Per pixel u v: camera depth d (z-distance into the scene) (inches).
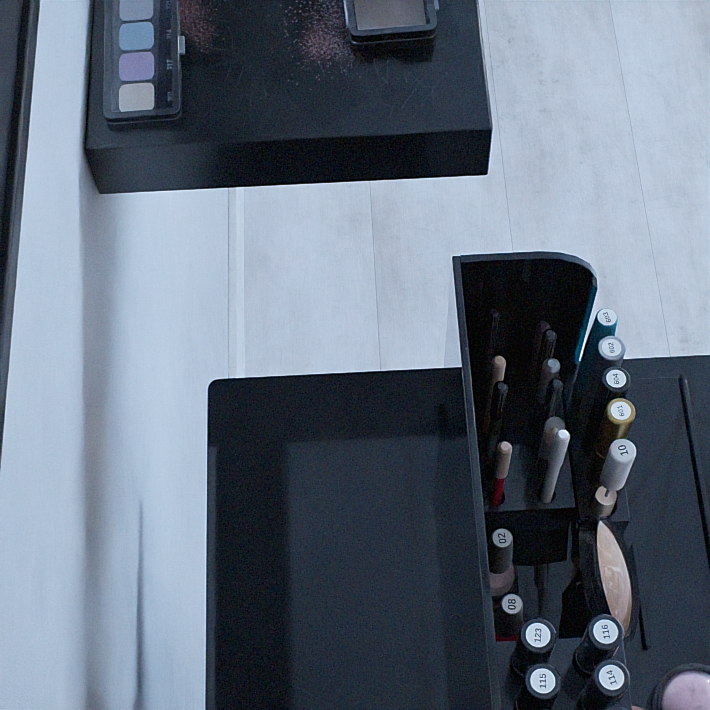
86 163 33.27
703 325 72.37
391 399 39.31
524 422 36.20
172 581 44.51
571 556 36.09
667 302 73.06
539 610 35.43
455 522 35.57
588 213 75.81
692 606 35.38
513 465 35.64
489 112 33.01
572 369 37.41
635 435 37.67
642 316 72.70
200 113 33.18
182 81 33.65
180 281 50.45
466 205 76.24
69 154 31.27
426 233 75.44
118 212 37.57
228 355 67.75
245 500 37.97
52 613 27.34
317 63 33.82
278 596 36.66
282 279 74.28
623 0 82.91
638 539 36.27
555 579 35.81
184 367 50.39
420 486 38.04
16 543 24.79
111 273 36.02
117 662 34.11
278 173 34.01
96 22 34.60
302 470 38.35
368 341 72.38
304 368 71.72
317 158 33.52
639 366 39.62
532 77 80.32
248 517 37.73
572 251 74.68
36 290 27.35
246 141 32.81
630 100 79.38
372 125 32.90
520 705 29.38
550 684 28.17
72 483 29.87
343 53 33.95
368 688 35.46
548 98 79.58
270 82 33.58
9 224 18.48
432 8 33.72
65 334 29.90
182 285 50.99
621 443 32.64
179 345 49.27
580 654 29.79
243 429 38.98
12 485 24.71
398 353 72.01
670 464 37.24
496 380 33.43
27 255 26.73
